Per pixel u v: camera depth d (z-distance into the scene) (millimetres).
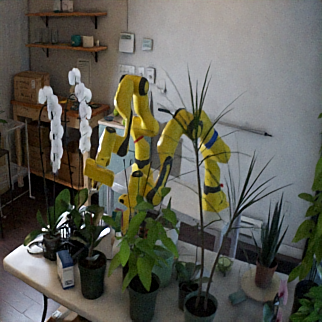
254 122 3174
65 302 1793
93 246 1758
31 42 4584
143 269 1473
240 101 3216
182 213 2417
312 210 1327
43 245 2194
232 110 3286
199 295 1448
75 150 4446
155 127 2673
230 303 1683
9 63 4387
